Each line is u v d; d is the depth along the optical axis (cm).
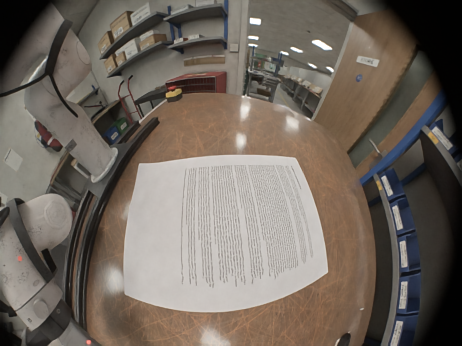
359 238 13.8
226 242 16.8
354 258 11.9
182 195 20.3
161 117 35.8
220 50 55.1
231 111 35.3
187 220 18.3
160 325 9.9
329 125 59.1
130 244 15.9
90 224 14.1
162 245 16.4
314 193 20.5
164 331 9.4
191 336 9.5
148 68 69.3
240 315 11.5
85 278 9.5
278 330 9.2
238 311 11.9
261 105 40.4
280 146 26.8
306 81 244.7
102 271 12.4
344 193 20.5
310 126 36.4
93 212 15.2
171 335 9.1
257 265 15.1
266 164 23.5
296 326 8.8
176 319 10.9
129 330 7.7
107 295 10.2
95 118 77.1
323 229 16.7
